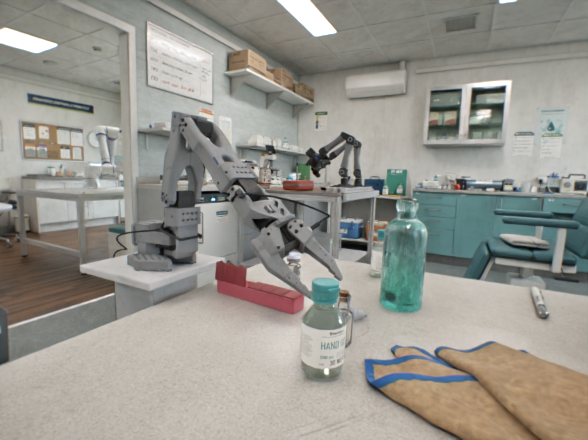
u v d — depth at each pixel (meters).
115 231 3.031
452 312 0.476
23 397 0.268
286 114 4.810
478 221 3.594
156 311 0.452
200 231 2.528
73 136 5.757
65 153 5.664
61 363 0.320
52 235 4.902
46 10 3.122
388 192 4.396
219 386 0.295
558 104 3.584
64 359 0.327
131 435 0.234
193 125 0.447
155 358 0.336
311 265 0.714
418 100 4.282
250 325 0.419
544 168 3.711
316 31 3.487
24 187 5.112
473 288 0.586
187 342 0.371
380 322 0.437
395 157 4.502
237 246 2.814
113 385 0.290
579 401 0.239
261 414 0.261
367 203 4.759
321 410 0.267
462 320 0.449
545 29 3.232
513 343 0.386
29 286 2.710
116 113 6.455
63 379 0.295
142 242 0.548
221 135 0.480
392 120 4.468
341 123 4.817
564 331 0.419
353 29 3.425
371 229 3.301
